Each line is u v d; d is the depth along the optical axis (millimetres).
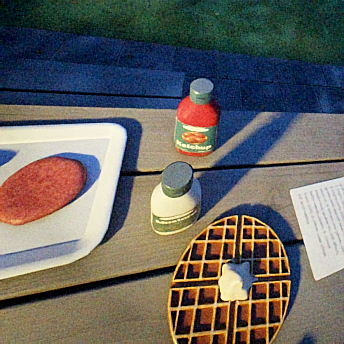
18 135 386
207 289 332
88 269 316
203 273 342
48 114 434
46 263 298
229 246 375
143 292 317
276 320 333
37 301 284
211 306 318
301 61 2111
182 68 1583
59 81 787
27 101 711
